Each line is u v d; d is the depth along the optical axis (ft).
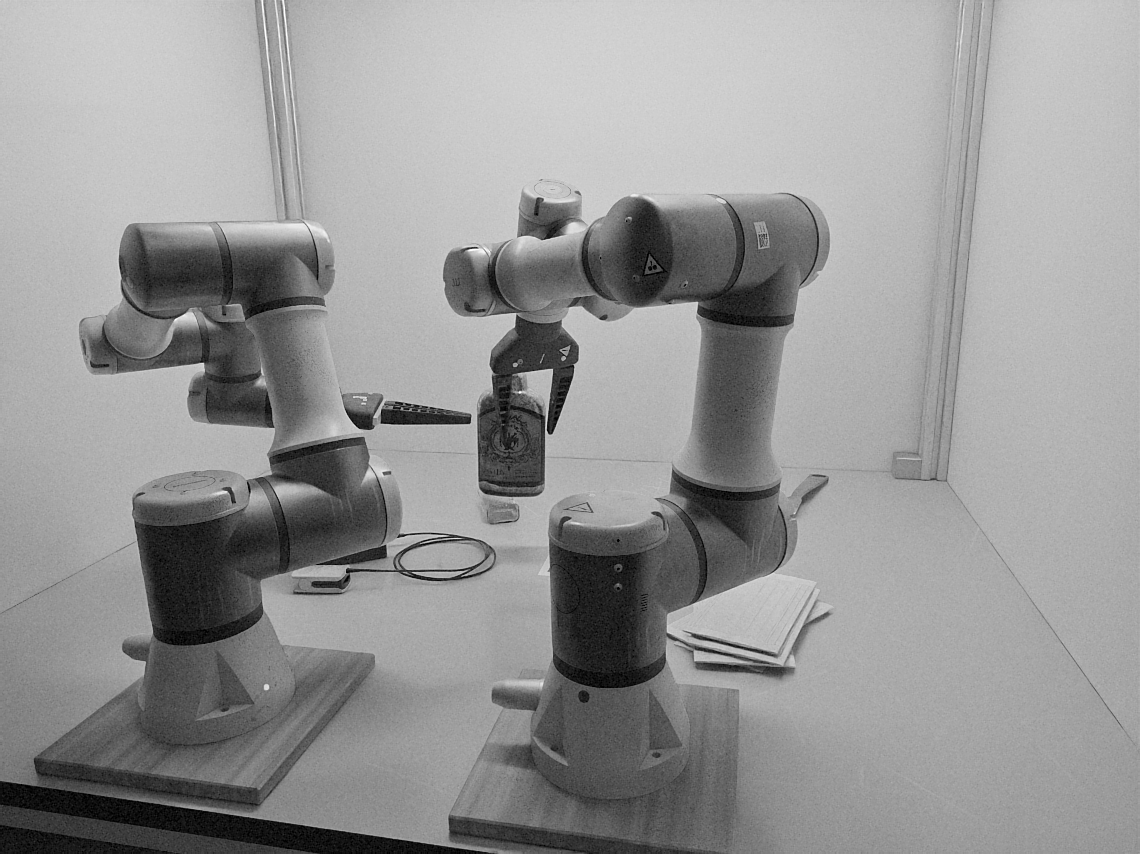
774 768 2.160
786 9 4.112
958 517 3.883
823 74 4.150
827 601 3.075
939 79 4.049
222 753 2.185
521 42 4.413
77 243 3.397
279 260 2.448
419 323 4.933
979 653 2.697
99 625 2.998
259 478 2.398
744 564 2.151
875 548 3.547
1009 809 1.997
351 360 5.086
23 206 3.140
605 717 1.978
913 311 4.340
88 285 3.461
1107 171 2.521
